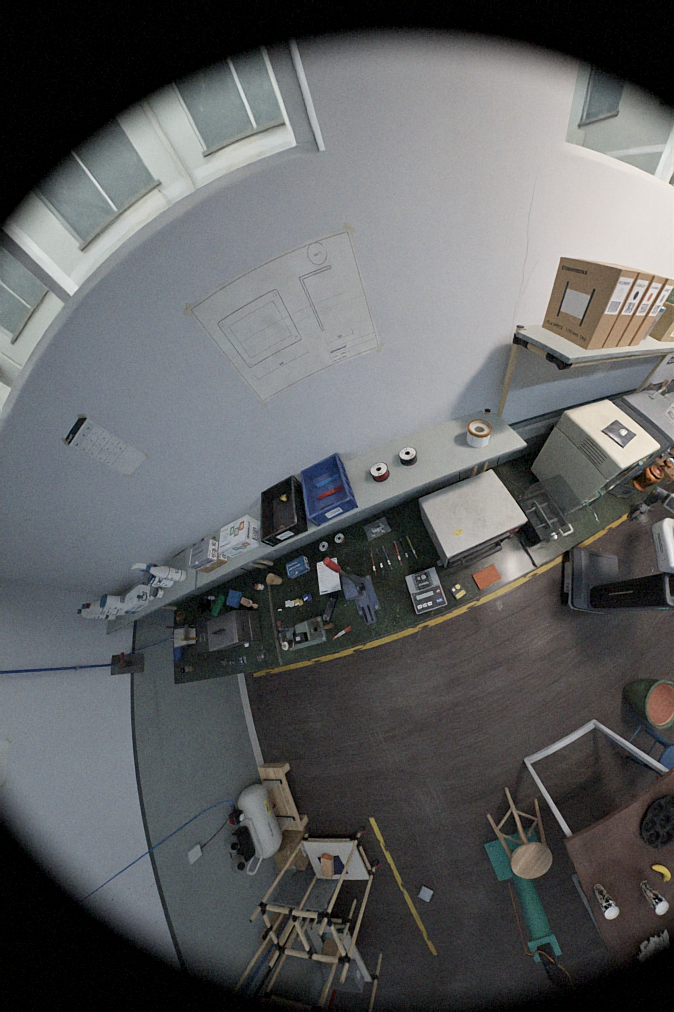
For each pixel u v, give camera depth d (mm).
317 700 1488
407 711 1361
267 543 646
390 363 539
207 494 659
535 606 1523
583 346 382
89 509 397
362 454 792
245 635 941
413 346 509
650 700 885
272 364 415
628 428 651
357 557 1172
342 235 228
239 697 1473
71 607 559
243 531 656
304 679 1584
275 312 316
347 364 498
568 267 281
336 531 1344
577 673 1215
